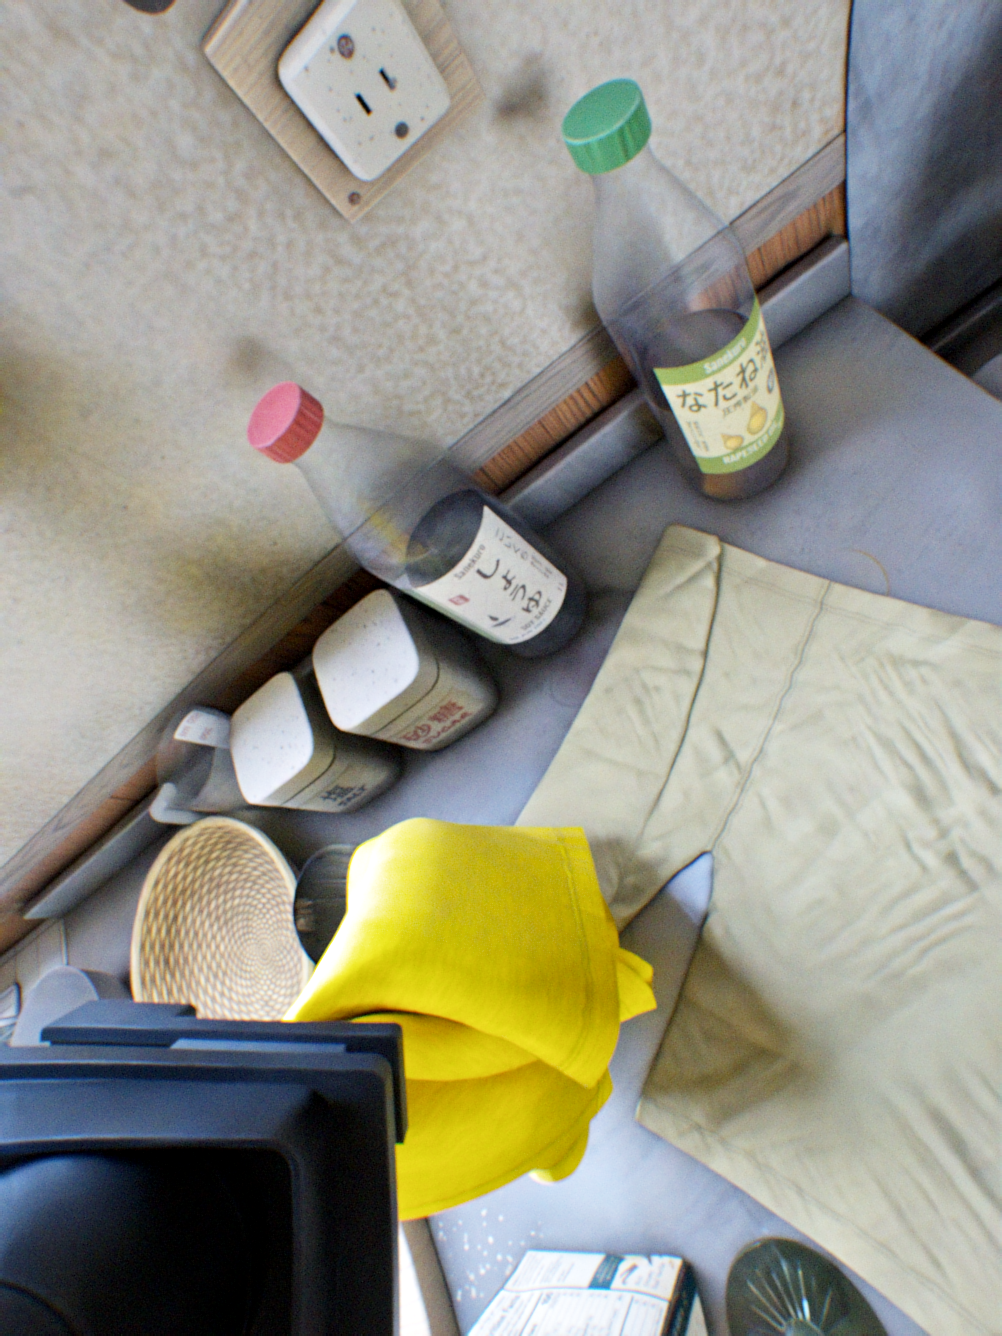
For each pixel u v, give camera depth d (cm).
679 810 39.7
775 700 38.6
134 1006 14.6
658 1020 36.8
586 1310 29.4
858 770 35.0
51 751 49.5
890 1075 29.5
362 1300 10.8
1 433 28.9
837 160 35.6
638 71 27.8
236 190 25.3
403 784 51.4
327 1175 10.8
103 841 62.7
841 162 35.8
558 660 47.6
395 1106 12.9
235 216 26.1
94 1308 7.9
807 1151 30.5
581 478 48.3
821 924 33.6
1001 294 51.5
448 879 28.0
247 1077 11.6
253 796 44.7
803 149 34.3
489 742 48.5
